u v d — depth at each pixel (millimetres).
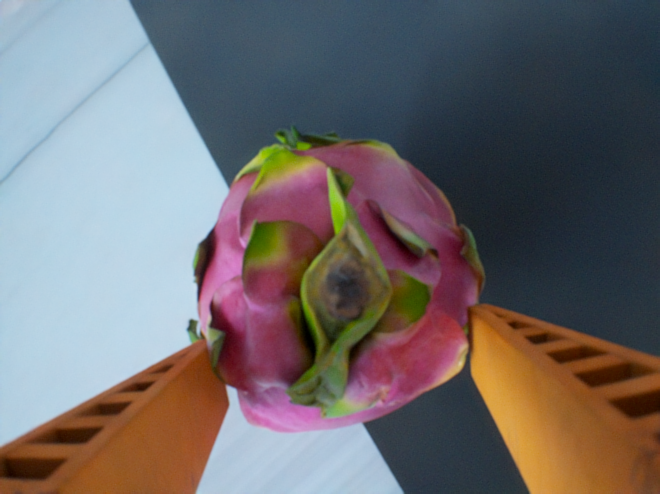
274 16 288
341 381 75
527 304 165
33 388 199
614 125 192
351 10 273
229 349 93
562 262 169
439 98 222
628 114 193
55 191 261
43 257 238
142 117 273
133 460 59
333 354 70
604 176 181
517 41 229
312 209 97
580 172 185
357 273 69
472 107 214
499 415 82
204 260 108
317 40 265
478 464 143
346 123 227
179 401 78
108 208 242
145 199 239
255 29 286
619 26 220
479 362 94
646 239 164
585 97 203
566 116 200
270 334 77
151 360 192
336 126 228
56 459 51
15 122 314
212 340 92
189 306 201
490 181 193
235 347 91
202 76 274
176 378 79
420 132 214
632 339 149
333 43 260
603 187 179
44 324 216
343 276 70
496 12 244
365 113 228
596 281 162
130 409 65
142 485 60
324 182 101
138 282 214
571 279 165
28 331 216
